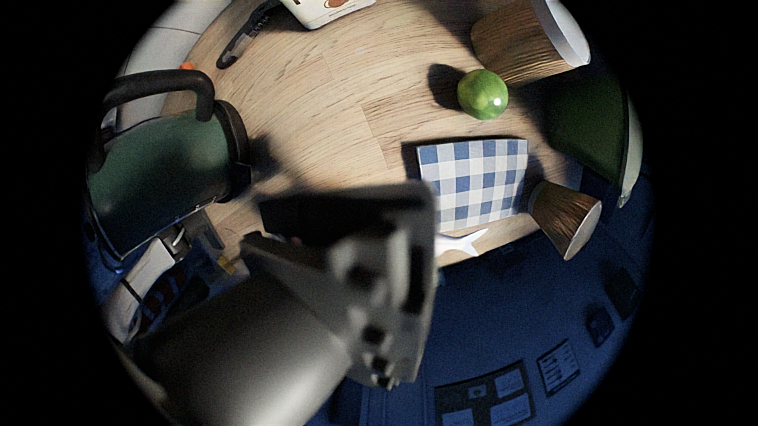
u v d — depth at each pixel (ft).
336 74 0.401
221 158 0.429
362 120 0.493
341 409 3.515
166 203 0.230
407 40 0.309
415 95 0.427
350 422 2.840
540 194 0.476
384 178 0.603
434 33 0.274
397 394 2.142
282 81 0.405
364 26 0.286
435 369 2.432
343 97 0.450
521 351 1.627
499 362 1.768
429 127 0.483
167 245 0.422
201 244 1.025
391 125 0.495
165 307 1.121
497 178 0.484
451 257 0.800
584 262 1.732
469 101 0.320
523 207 0.593
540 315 1.968
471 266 4.614
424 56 0.339
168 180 0.220
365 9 0.237
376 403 2.027
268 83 0.404
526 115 0.364
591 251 1.652
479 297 3.584
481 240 0.726
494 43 0.187
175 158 0.230
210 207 0.760
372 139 0.528
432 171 0.509
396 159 0.560
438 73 0.368
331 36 0.311
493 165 0.463
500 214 0.567
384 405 1.916
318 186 0.639
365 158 0.567
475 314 3.223
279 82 0.407
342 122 0.500
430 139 0.506
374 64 0.376
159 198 0.197
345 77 0.408
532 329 1.859
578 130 0.173
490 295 3.430
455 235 0.719
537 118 0.350
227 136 0.432
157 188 0.182
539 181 0.502
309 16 0.204
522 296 2.757
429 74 0.376
